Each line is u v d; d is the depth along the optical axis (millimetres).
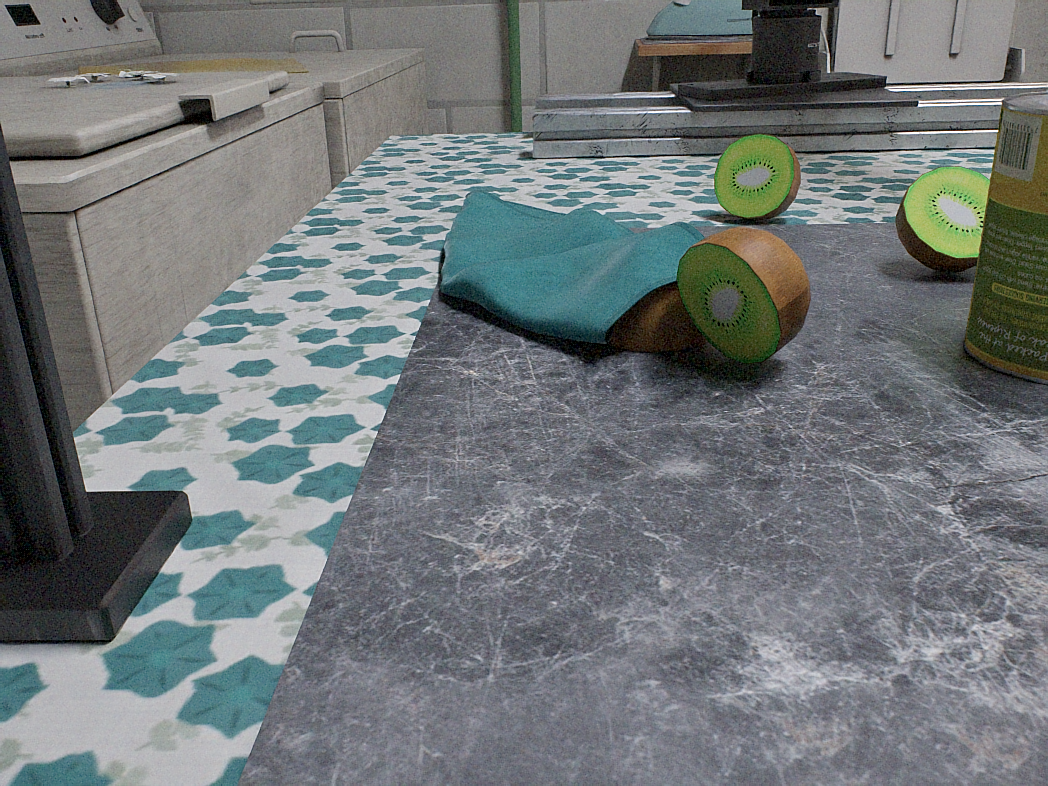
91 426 369
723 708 214
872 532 280
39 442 248
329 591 260
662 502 299
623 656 232
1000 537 275
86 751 210
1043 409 354
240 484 322
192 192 896
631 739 206
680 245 434
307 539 289
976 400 363
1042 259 361
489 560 272
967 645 232
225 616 254
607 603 251
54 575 253
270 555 281
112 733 215
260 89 1033
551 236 532
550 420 357
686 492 304
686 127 878
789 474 313
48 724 218
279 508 306
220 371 418
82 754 210
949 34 1826
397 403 376
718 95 880
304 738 209
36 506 253
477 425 355
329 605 254
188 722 218
